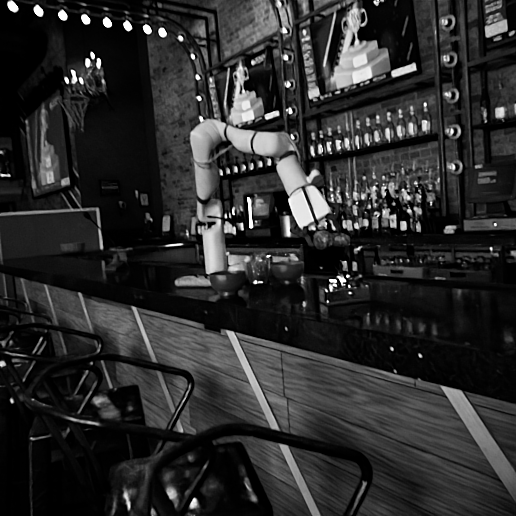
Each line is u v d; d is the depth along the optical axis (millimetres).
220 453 1232
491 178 3484
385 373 1293
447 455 1170
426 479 1226
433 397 1183
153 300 1836
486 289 1358
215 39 6990
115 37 8696
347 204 4912
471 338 885
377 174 4982
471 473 1123
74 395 1737
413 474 1257
